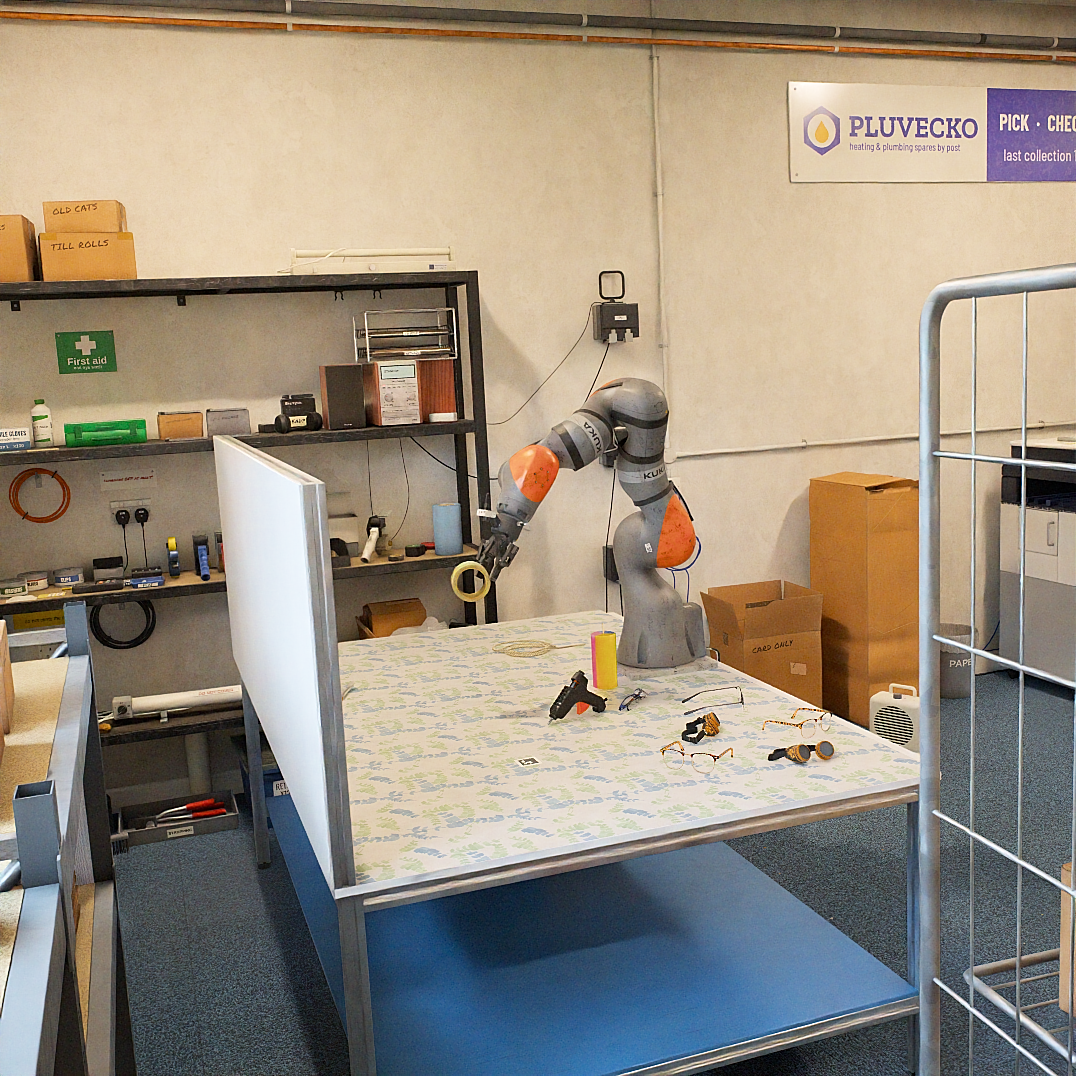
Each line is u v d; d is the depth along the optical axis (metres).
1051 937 3.228
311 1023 2.990
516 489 3.041
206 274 4.394
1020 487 5.484
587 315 4.910
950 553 5.668
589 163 4.831
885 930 3.313
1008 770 4.483
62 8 4.128
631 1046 2.419
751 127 5.049
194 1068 2.821
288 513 2.138
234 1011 3.065
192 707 4.430
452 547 4.495
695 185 4.997
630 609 3.426
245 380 4.488
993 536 5.740
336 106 4.473
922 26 5.261
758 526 5.302
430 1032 2.508
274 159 4.423
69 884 1.355
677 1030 2.468
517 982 2.691
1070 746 4.708
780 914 2.950
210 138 4.340
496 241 4.743
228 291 4.371
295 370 4.545
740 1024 2.478
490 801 2.470
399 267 4.373
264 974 3.246
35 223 4.184
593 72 4.788
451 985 2.693
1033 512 5.382
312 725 2.107
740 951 2.779
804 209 5.181
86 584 4.112
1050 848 3.785
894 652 5.051
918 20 5.251
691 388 5.108
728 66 4.979
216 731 4.617
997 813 4.084
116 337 4.319
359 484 4.682
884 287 5.364
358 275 4.225
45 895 1.260
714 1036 2.440
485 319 4.768
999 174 5.478
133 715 4.357
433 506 4.496
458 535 4.506
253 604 2.980
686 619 3.454
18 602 3.995
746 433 5.224
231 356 4.460
